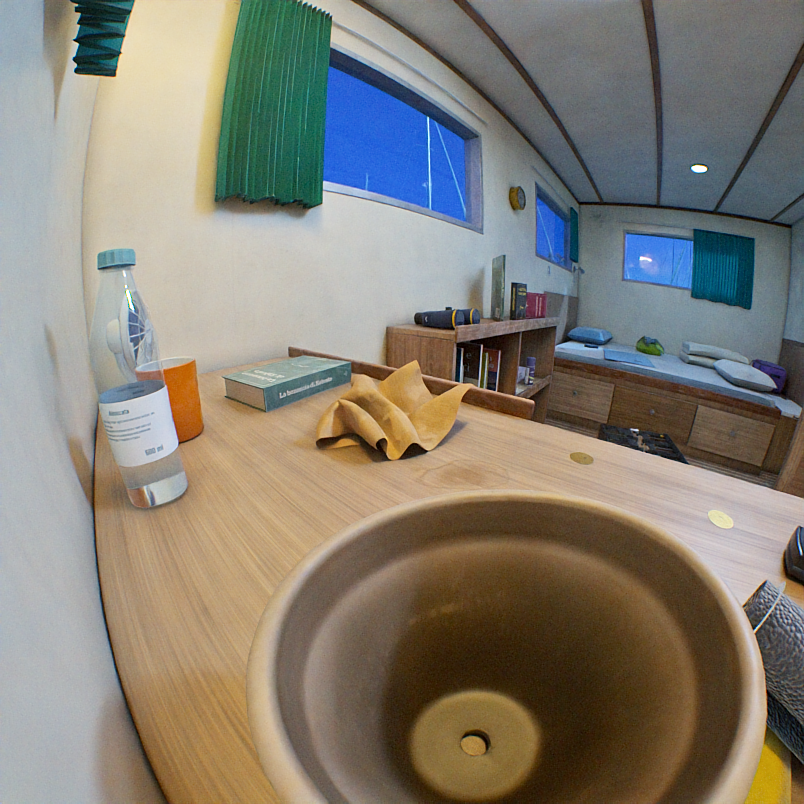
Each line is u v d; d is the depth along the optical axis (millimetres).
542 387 1718
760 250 1613
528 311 1670
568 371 2242
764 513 170
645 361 2019
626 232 2569
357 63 713
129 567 155
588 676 72
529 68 928
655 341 2367
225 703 92
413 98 947
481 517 105
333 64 709
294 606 64
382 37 719
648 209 2325
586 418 2198
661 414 1782
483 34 755
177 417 327
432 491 271
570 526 94
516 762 66
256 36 453
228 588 160
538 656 94
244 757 69
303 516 235
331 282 895
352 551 88
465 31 751
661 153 1306
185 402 333
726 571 133
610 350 2401
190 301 620
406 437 325
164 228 527
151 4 257
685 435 1671
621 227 2589
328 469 303
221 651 118
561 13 543
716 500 208
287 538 209
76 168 267
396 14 677
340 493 266
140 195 463
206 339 670
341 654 72
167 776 51
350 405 342
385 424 355
